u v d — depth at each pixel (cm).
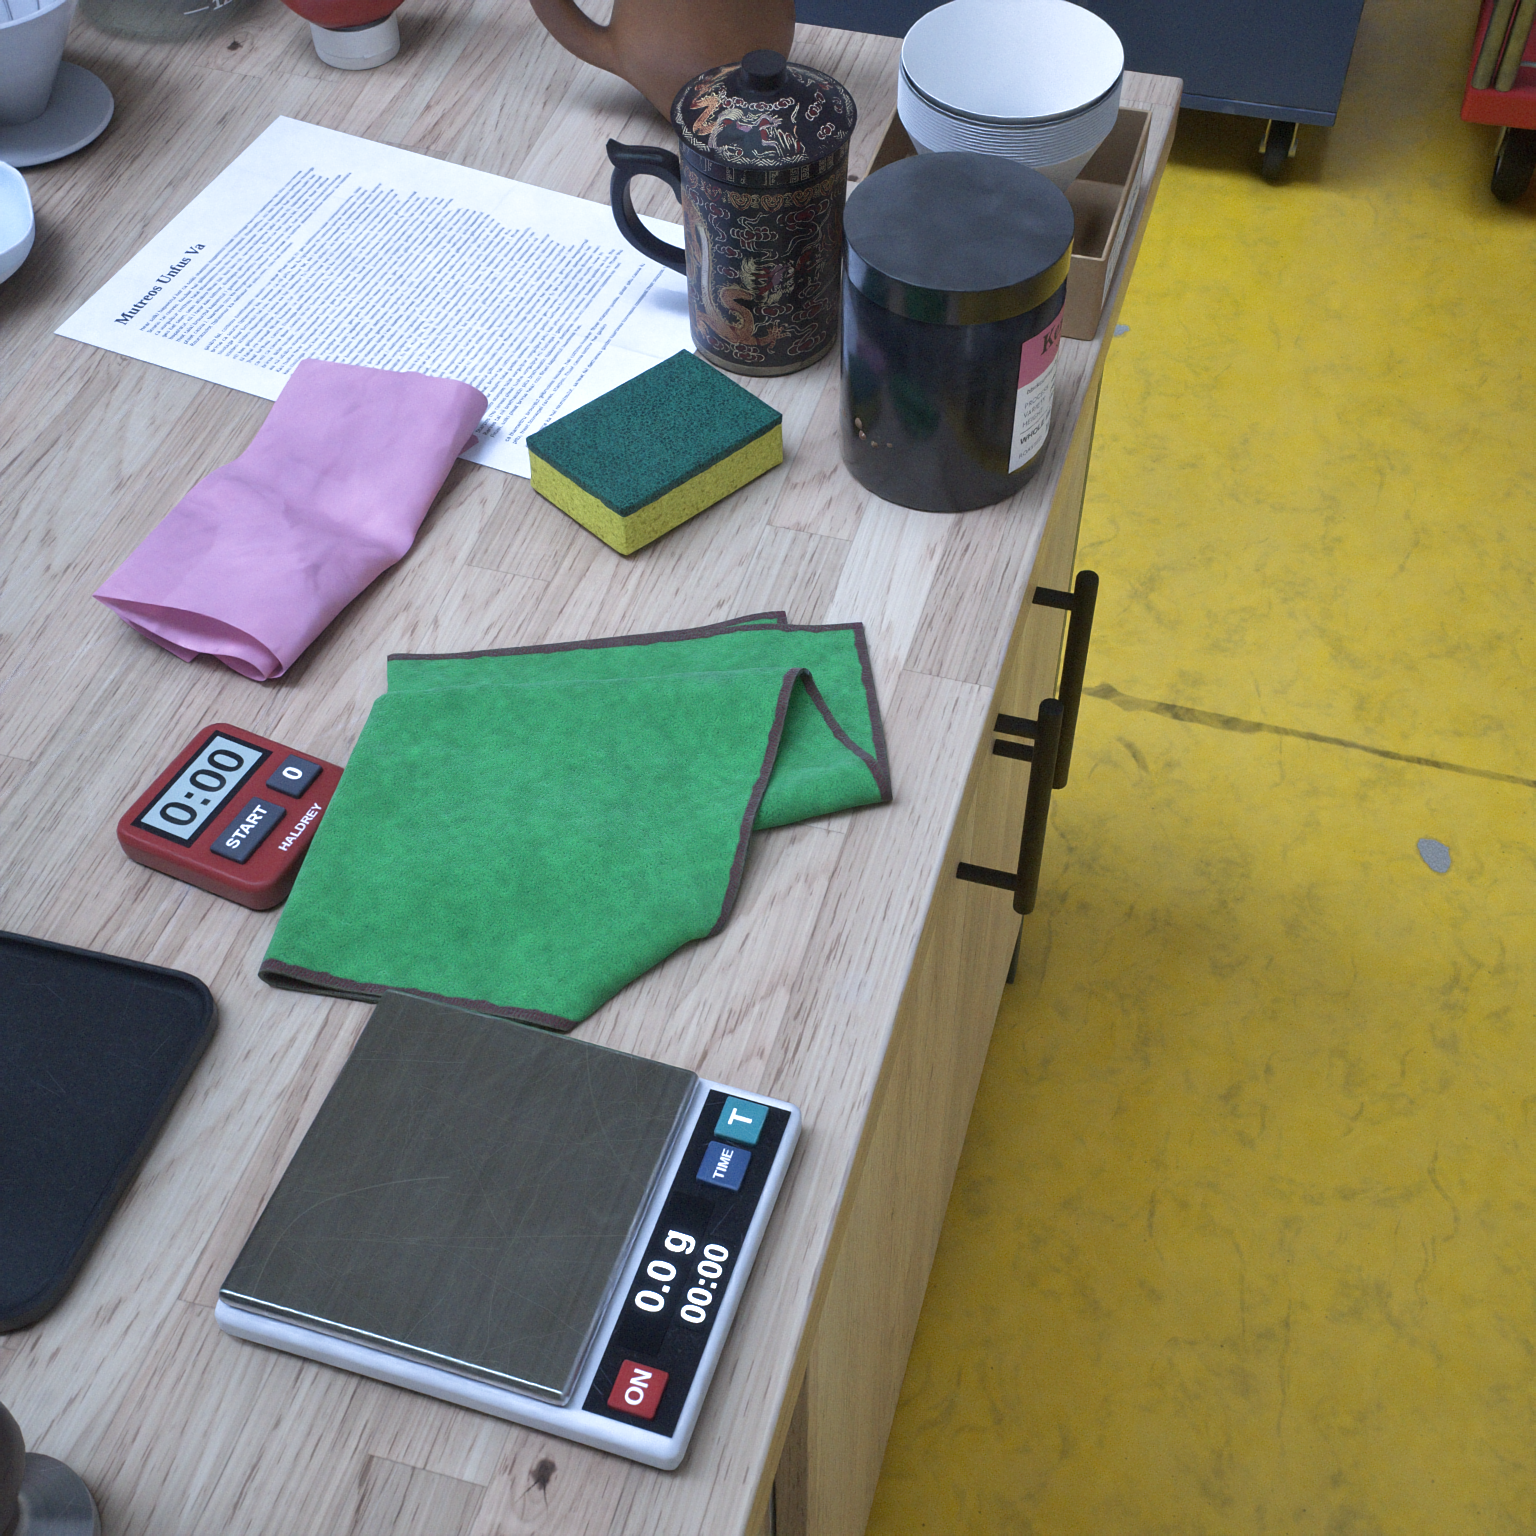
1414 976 191.7
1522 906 196.8
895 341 91.5
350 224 112.7
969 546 96.9
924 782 87.7
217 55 123.0
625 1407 68.0
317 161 116.3
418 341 106.5
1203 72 257.7
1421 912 196.3
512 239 112.0
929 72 105.9
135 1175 76.1
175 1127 77.4
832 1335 101.1
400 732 86.6
